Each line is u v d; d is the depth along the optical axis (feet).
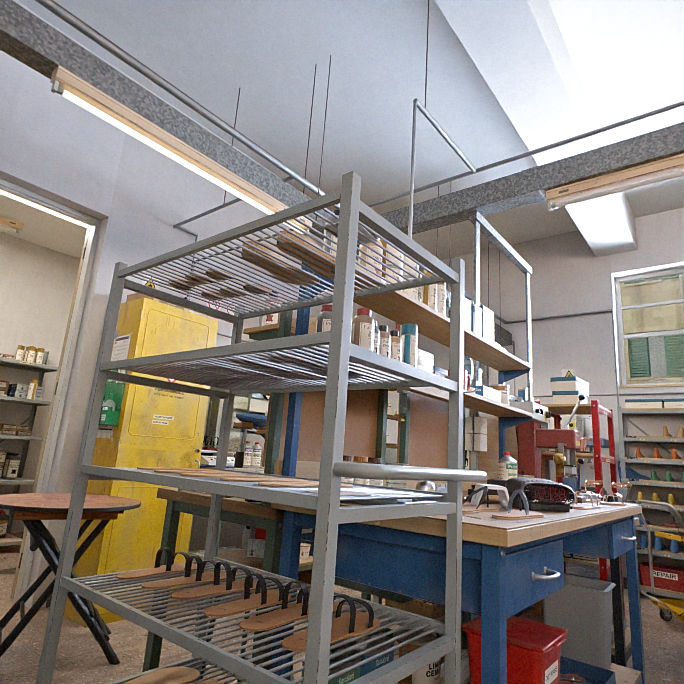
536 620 8.844
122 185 12.027
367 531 4.071
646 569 14.309
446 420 8.173
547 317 18.500
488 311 7.993
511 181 8.943
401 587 3.901
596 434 10.252
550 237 19.280
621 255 17.499
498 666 3.207
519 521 3.775
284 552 4.548
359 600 3.201
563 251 18.833
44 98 10.777
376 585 4.042
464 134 13.746
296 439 4.794
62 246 16.919
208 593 3.587
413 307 5.957
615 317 17.353
